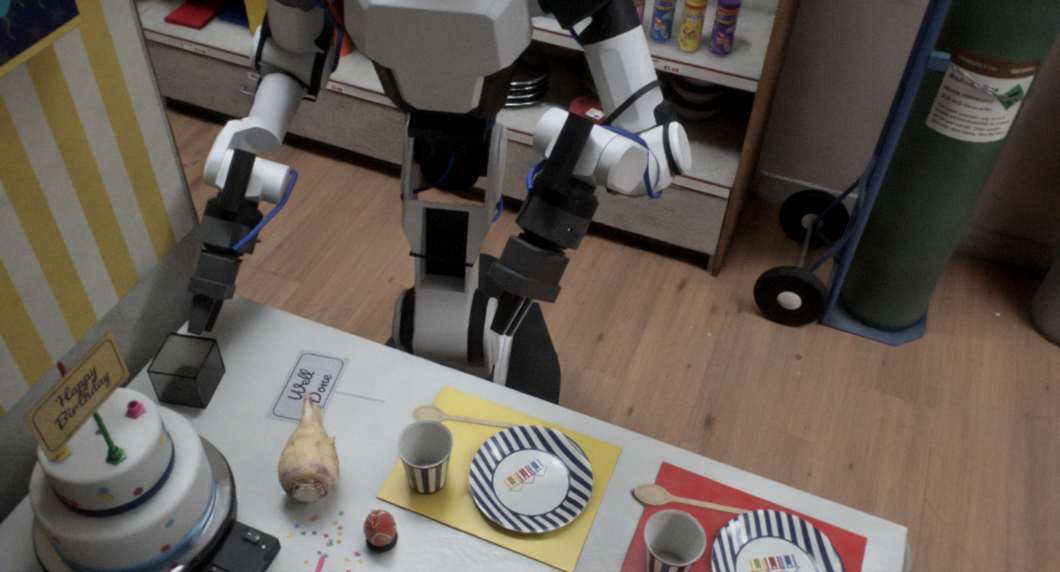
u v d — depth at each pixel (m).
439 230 1.704
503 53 1.358
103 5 1.237
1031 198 2.676
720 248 2.677
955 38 2.046
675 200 2.625
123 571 1.181
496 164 1.640
